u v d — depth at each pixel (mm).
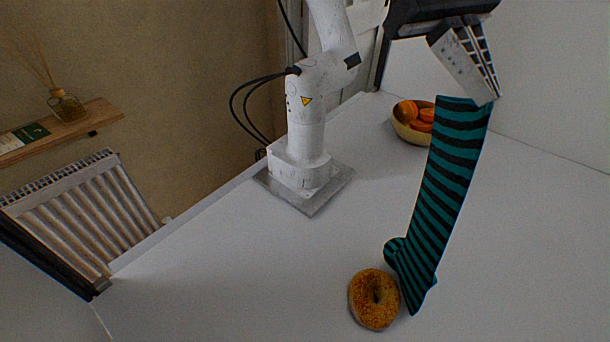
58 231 928
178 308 457
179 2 1001
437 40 265
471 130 284
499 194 672
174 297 469
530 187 693
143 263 511
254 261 522
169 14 992
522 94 767
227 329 437
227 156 1567
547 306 481
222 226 576
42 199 844
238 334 432
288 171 610
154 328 434
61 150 909
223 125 1438
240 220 589
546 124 769
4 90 744
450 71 272
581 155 756
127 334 427
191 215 597
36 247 356
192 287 483
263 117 1672
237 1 1188
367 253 543
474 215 622
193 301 466
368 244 558
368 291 458
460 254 549
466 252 552
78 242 994
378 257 537
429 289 495
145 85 1033
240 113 1500
